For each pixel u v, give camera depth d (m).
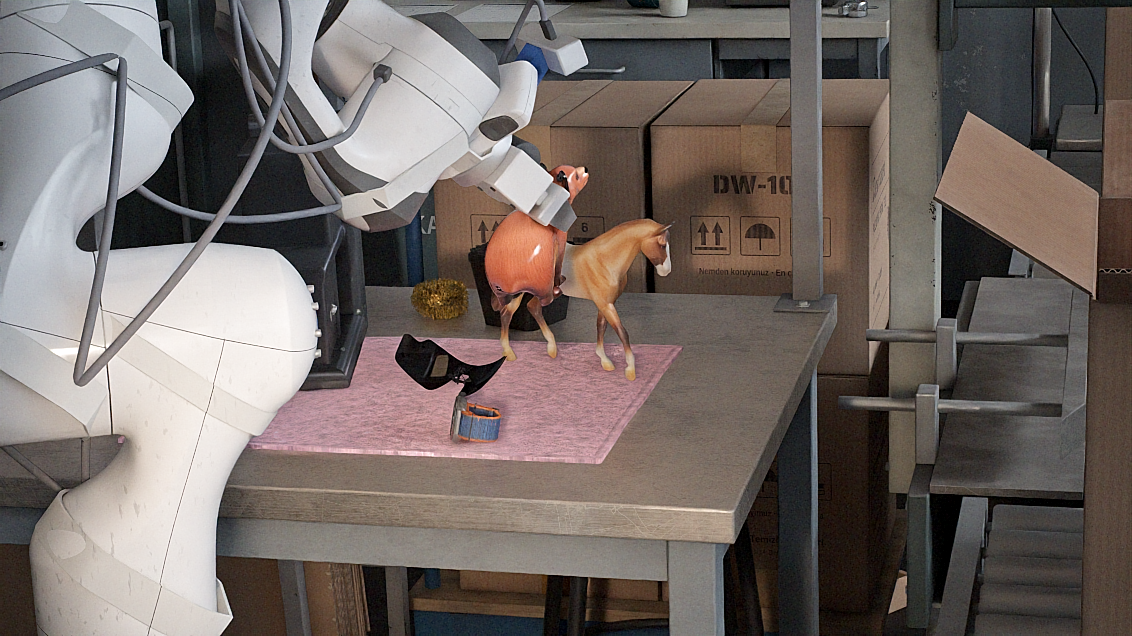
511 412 2.019
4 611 2.943
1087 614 1.826
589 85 3.367
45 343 1.260
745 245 3.033
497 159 1.898
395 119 1.737
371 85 1.733
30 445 1.990
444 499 1.818
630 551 1.816
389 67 1.745
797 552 2.419
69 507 1.326
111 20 1.305
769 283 3.039
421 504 1.824
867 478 3.073
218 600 1.393
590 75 4.445
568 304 2.408
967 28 4.853
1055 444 2.522
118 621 1.308
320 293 2.104
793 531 2.414
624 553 1.818
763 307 2.365
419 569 3.903
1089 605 1.824
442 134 1.752
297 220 2.183
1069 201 2.019
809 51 2.302
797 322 2.301
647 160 3.068
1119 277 1.630
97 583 1.299
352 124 1.693
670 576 1.809
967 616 2.053
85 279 1.280
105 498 1.317
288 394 1.325
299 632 2.813
